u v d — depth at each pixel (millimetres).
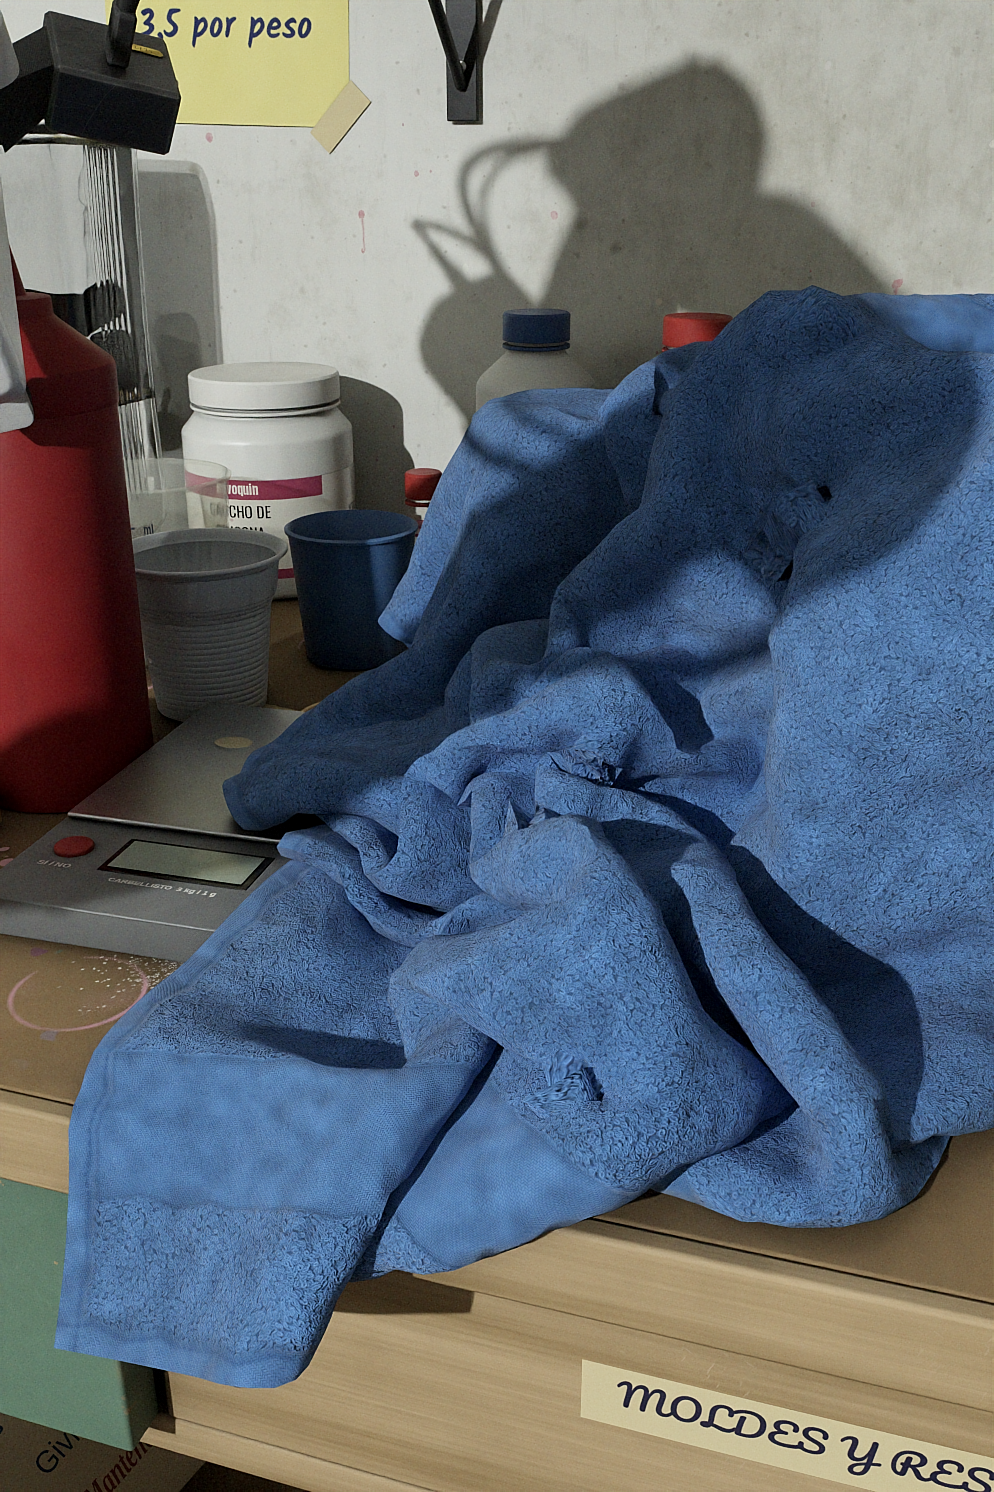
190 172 917
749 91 798
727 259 836
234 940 464
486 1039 394
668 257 846
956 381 414
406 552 749
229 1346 361
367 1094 376
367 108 867
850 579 411
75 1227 401
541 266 871
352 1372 453
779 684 432
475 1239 358
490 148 854
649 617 509
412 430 938
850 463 437
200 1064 402
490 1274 379
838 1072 361
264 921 468
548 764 470
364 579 737
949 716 403
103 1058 416
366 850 494
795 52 783
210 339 958
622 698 462
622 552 486
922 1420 389
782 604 434
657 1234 364
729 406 474
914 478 416
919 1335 343
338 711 600
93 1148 401
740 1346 362
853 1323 348
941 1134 383
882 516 413
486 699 502
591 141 835
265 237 919
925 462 417
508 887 429
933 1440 390
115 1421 470
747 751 491
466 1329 429
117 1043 419
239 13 868
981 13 749
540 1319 418
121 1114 402
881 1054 411
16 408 515
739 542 477
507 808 475
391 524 785
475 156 858
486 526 551
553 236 862
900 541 403
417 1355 440
